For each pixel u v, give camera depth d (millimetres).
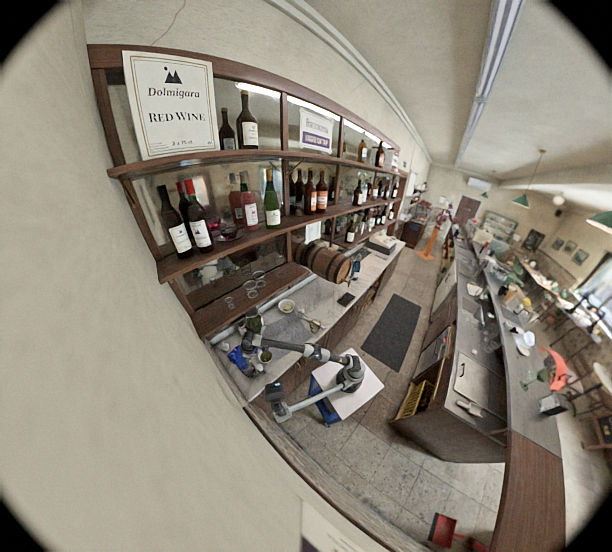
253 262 1018
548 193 1812
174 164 381
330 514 203
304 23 347
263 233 761
